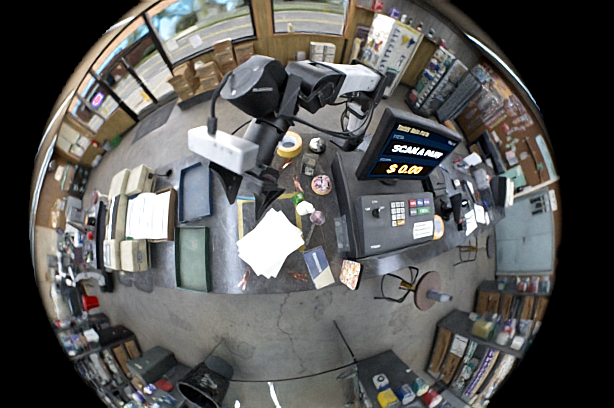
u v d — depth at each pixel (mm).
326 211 607
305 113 1907
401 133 264
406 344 1284
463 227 553
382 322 1384
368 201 437
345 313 1424
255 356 1306
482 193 648
